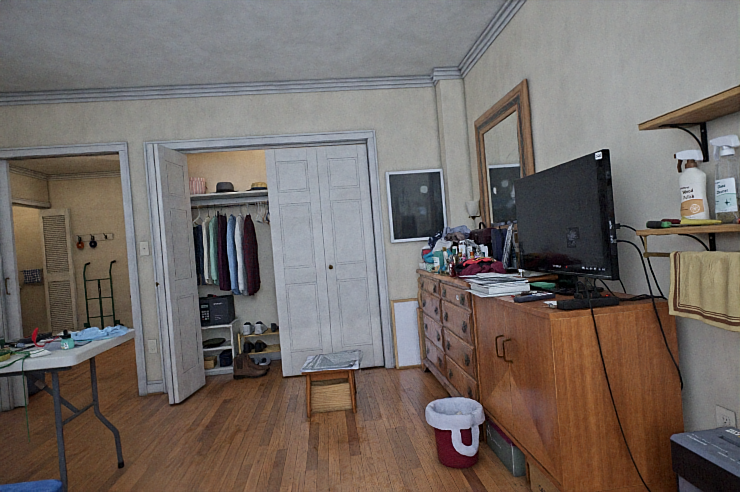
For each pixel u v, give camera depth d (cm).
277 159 376.9
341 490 196.4
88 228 666.7
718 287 119.8
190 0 242.6
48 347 203.2
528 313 166.4
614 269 162.9
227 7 252.3
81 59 301.1
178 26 268.6
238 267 388.7
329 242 381.2
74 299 652.2
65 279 650.1
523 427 179.5
